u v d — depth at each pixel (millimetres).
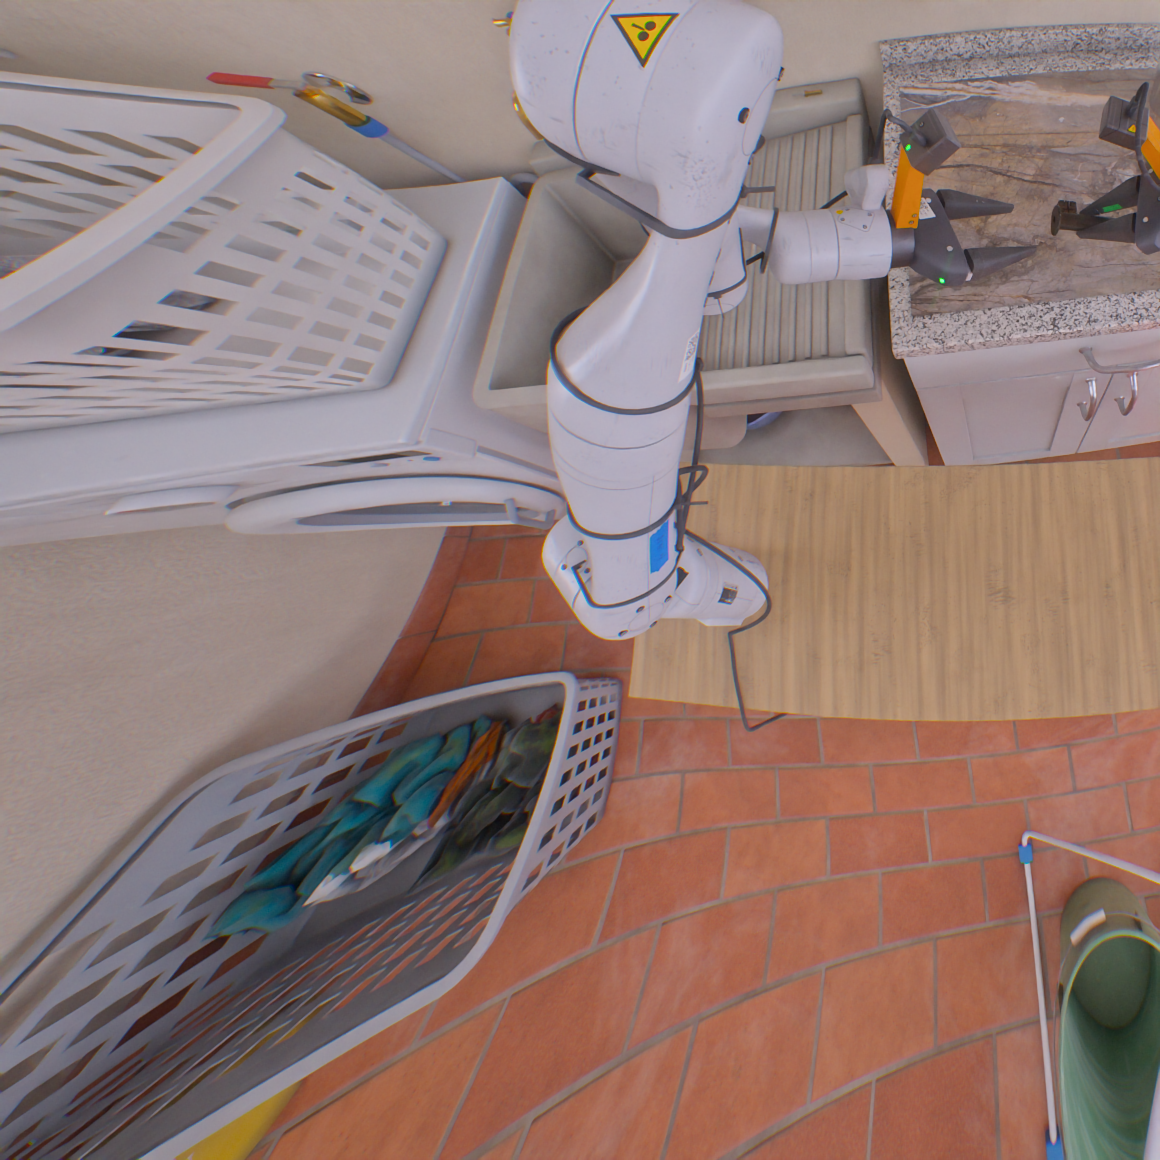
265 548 1129
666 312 267
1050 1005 1067
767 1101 1035
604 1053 1067
